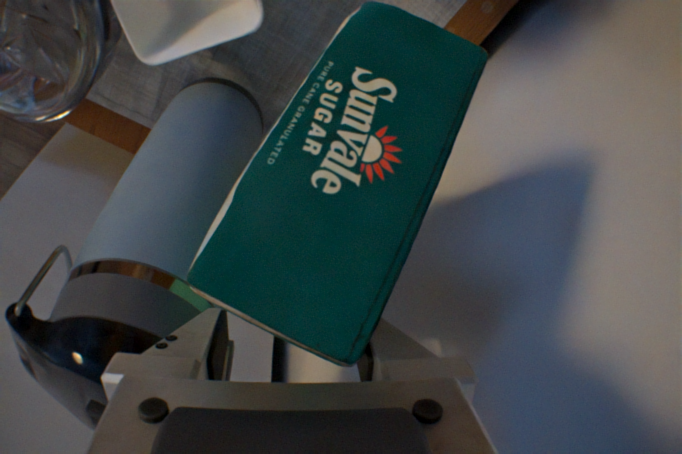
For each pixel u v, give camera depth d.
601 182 0.183
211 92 0.271
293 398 0.078
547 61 0.250
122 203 0.177
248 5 0.245
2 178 1.228
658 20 0.173
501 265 0.223
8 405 0.211
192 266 0.079
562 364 0.165
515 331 0.196
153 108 0.313
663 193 0.150
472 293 0.234
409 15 0.102
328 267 0.082
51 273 0.297
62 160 0.374
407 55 0.098
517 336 0.194
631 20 0.192
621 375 0.138
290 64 0.298
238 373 0.355
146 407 0.067
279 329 0.078
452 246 0.267
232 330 0.382
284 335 0.079
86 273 0.145
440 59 0.099
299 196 0.084
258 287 0.079
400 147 0.090
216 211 0.201
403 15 0.102
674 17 0.163
